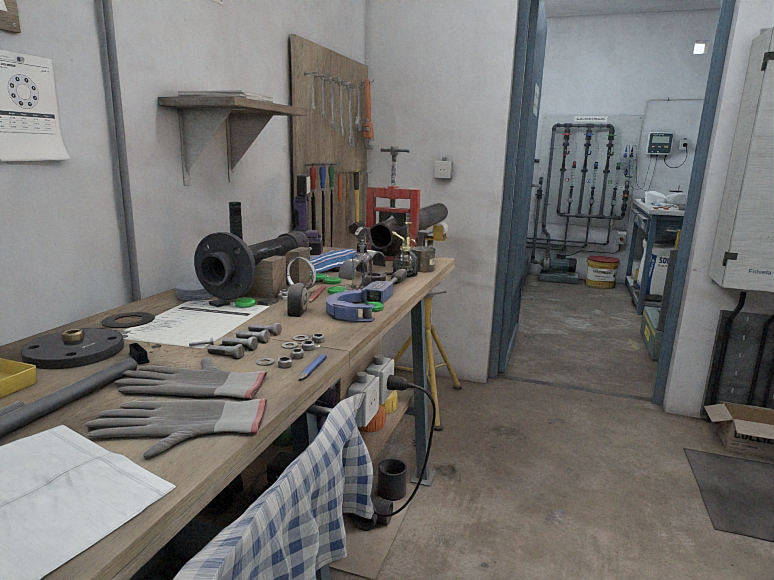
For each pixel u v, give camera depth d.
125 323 1.124
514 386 2.882
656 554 1.688
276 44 1.911
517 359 3.262
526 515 1.854
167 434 0.691
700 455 2.252
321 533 0.782
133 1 1.291
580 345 3.532
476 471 2.103
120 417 0.732
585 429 2.448
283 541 0.688
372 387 1.142
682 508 1.913
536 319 4.065
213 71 1.600
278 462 1.324
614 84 4.924
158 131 1.415
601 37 4.868
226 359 0.955
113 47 1.217
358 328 1.141
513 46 2.462
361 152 2.704
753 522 1.844
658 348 3.260
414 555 1.657
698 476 2.103
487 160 2.624
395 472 1.979
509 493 1.972
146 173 1.391
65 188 1.171
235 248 1.238
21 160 1.058
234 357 0.957
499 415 2.558
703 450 2.298
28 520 0.532
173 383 0.833
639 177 5.041
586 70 4.972
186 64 1.487
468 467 2.128
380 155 2.798
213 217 1.676
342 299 1.289
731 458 2.236
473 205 2.700
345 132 2.488
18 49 1.041
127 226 1.322
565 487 2.016
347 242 2.658
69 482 0.592
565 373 3.072
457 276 2.818
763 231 2.090
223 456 0.656
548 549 1.697
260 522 0.610
